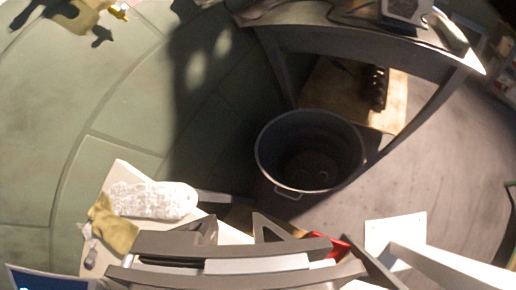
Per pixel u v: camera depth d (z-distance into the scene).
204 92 0.487
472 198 0.507
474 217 0.457
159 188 0.256
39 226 0.227
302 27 0.336
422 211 0.686
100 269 0.279
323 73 0.939
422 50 0.194
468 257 0.370
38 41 0.096
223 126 0.642
